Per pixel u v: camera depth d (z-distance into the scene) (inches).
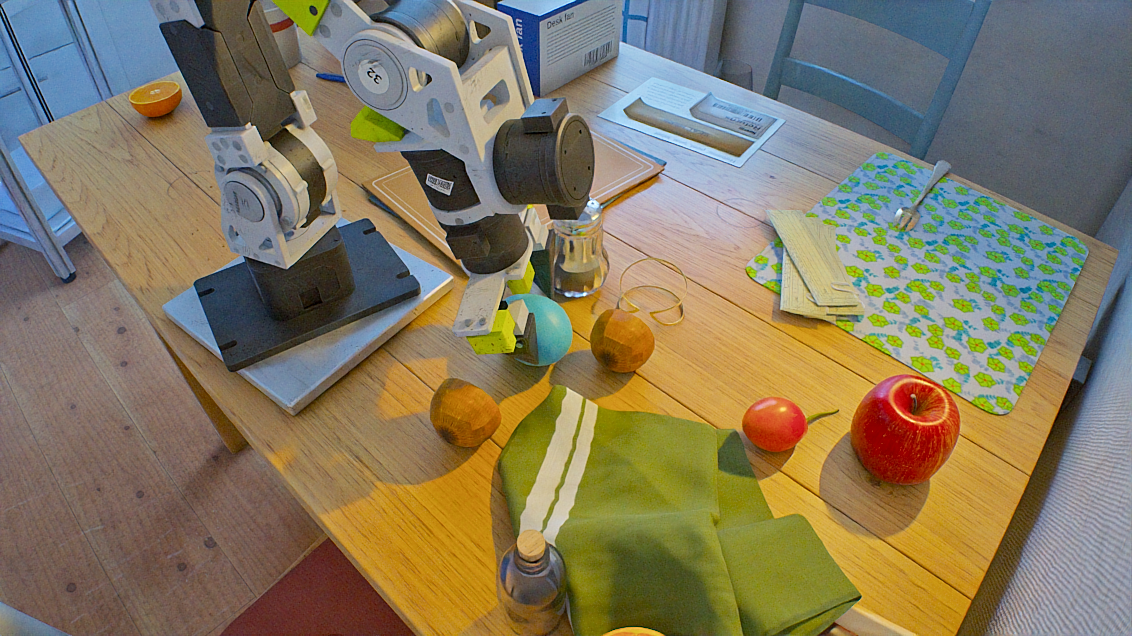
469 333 17.96
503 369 22.80
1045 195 53.49
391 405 21.67
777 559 16.11
